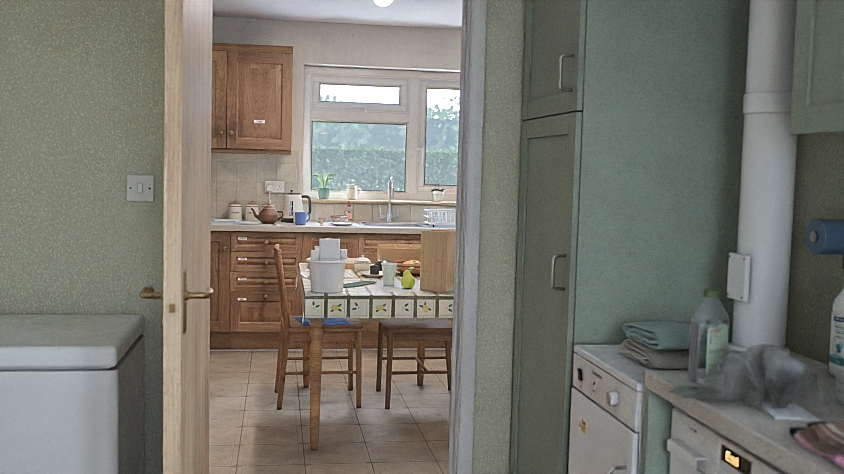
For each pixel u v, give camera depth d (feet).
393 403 16.443
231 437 14.126
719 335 6.049
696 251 8.379
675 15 8.153
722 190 8.371
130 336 8.288
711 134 8.306
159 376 9.604
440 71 23.128
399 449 13.757
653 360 7.117
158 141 9.400
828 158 7.609
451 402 10.332
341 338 15.931
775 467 5.097
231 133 20.839
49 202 9.273
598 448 7.364
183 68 6.622
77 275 9.380
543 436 9.017
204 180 8.678
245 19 21.791
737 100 8.320
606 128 8.136
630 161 8.200
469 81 9.872
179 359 6.725
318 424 13.545
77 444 7.581
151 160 9.405
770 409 5.395
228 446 13.671
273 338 20.797
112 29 9.232
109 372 7.583
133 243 9.445
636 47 8.118
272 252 20.417
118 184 9.371
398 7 19.827
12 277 9.275
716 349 6.048
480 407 10.219
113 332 8.191
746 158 7.361
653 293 8.344
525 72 9.767
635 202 8.240
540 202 9.235
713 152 8.324
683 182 8.301
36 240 9.284
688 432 6.117
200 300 8.408
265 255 20.397
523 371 9.779
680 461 6.259
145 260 9.480
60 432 7.550
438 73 23.114
